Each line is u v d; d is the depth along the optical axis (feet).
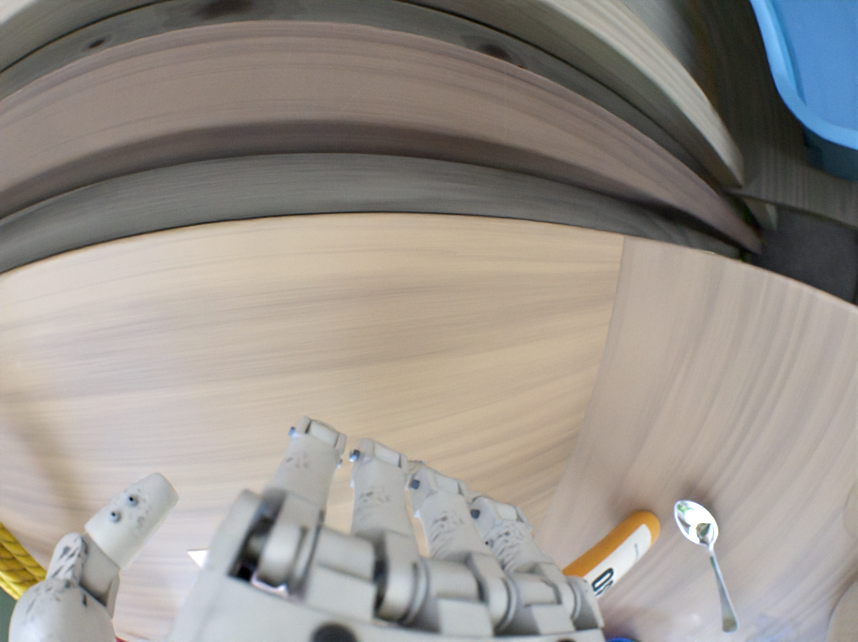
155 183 0.343
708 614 0.338
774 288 0.338
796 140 0.514
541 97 0.353
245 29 0.187
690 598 0.414
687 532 0.475
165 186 0.354
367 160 0.486
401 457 0.297
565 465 0.915
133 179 0.320
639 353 0.670
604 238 0.628
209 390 0.381
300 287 0.398
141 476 0.355
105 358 0.291
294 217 0.368
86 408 0.285
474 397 0.603
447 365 0.547
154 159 0.268
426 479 0.281
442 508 0.239
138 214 0.345
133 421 0.332
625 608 0.610
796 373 0.296
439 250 0.468
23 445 0.208
